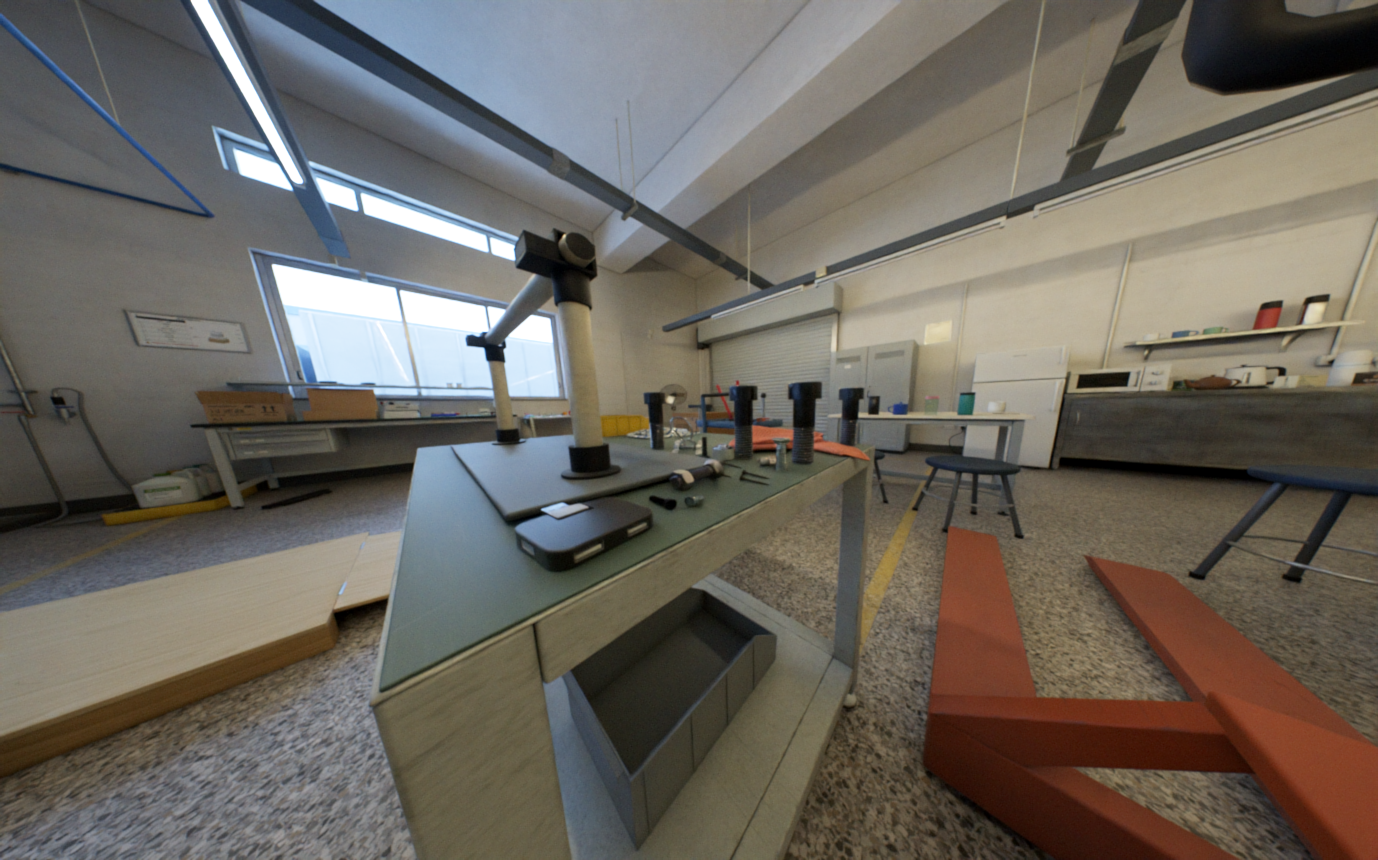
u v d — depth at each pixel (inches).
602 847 12.99
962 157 114.35
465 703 3.45
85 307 71.85
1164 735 11.19
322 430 83.26
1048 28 77.73
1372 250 68.61
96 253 72.17
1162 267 88.09
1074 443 91.68
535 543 5.29
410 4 70.43
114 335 74.59
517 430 22.25
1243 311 80.58
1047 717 13.58
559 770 15.80
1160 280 88.64
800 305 156.29
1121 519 55.80
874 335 145.19
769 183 129.84
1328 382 69.91
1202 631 25.98
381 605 35.60
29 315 67.67
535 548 5.27
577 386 10.18
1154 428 81.18
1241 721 9.96
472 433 131.54
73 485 72.76
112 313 74.17
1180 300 86.85
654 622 23.22
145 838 16.26
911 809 16.73
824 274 99.66
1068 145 96.64
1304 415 67.46
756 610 27.80
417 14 72.23
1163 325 89.41
